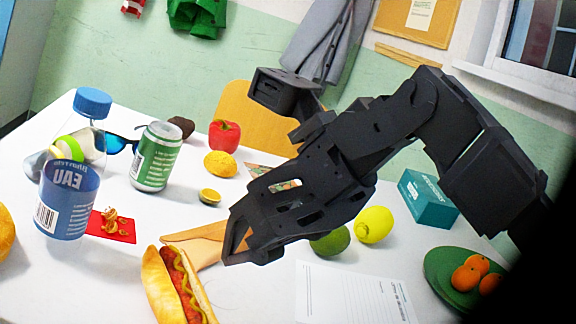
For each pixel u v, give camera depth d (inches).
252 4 78.04
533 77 26.63
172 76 80.24
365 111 8.37
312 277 16.74
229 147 31.54
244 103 49.38
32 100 83.89
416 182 28.97
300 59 73.39
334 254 18.52
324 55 71.77
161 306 11.73
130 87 81.27
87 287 12.98
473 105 6.38
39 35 78.36
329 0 71.89
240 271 16.72
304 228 7.99
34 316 10.25
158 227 19.31
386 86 58.13
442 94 6.98
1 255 12.31
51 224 14.00
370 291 15.40
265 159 33.84
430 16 49.83
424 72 7.50
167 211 21.26
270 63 78.01
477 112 6.15
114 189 22.02
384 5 68.53
